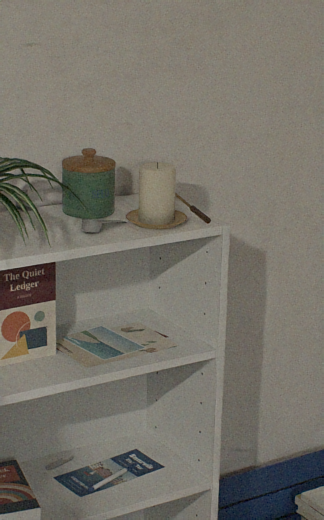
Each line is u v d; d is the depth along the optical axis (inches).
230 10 97.32
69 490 94.03
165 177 86.99
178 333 95.21
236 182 102.63
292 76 102.55
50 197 93.48
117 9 91.89
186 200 100.40
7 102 89.27
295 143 104.81
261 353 109.73
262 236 105.85
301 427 115.14
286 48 101.37
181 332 95.43
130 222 89.27
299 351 112.17
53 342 90.09
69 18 89.98
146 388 102.86
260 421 112.09
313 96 104.37
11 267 80.76
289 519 115.39
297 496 111.94
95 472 96.80
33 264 81.59
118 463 98.31
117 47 92.82
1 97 88.90
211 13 96.45
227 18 97.39
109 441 102.00
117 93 93.98
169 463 98.61
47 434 98.78
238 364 108.64
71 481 95.29
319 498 110.47
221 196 102.21
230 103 99.95
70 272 95.47
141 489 94.47
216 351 92.42
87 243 84.19
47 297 88.69
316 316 112.04
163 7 93.97
